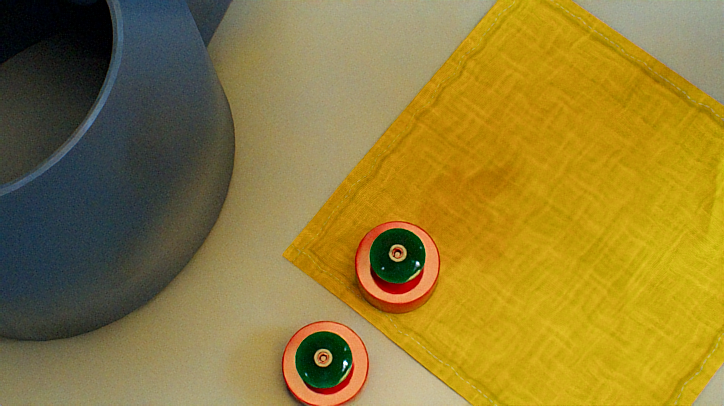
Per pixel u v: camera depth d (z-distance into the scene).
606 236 0.515
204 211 0.490
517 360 0.502
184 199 0.457
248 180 0.525
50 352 0.507
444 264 0.513
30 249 0.408
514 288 0.510
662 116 0.528
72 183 0.399
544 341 0.504
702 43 0.538
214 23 0.496
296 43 0.540
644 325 0.505
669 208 0.518
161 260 0.477
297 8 0.545
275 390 0.502
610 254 0.513
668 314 0.506
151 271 0.477
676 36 0.539
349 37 0.541
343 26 0.542
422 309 0.508
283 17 0.544
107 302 0.474
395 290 0.490
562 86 0.533
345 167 0.526
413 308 0.503
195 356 0.506
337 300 0.511
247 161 0.527
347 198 0.521
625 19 0.541
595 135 0.527
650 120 0.528
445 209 0.519
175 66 0.425
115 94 0.398
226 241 0.518
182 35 0.434
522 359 0.502
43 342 0.508
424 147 0.526
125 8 0.409
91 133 0.393
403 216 0.519
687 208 0.518
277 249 0.517
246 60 0.539
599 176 0.522
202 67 0.440
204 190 0.477
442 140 0.527
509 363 0.502
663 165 0.523
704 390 0.499
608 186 0.521
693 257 0.512
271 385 0.502
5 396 0.503
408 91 0.534
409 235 0.482
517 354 0.503
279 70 0.537
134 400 0.501
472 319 0.507
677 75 0.533
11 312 0.445
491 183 0.522
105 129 0.399
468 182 0.522
